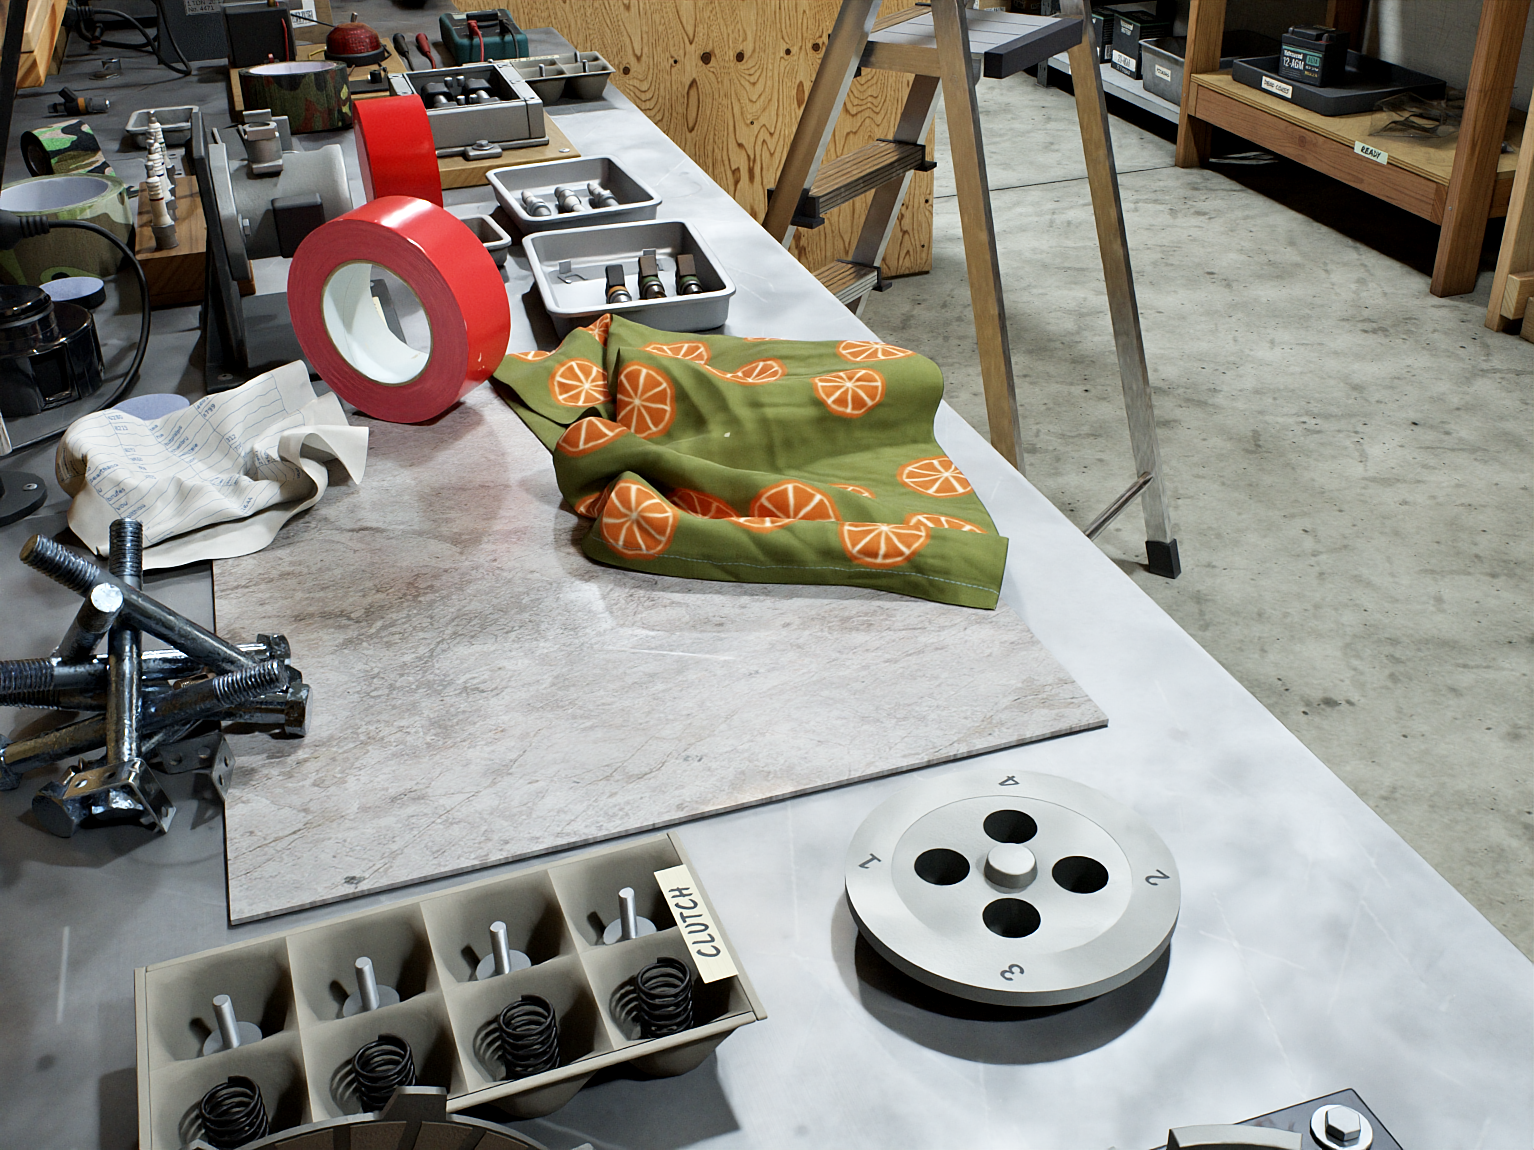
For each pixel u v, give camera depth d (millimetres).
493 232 1271
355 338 1001
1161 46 4791
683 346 1042
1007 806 628
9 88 823
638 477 834
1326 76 4152
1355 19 4432
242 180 1056
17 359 1014
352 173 1492
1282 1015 556
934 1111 525
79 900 627
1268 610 2466
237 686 682
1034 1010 562
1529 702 2237
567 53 1903
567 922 565
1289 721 2216
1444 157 3611
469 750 699
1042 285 3717
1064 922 571
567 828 651
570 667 753
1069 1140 513
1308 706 2245
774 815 659
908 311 3600
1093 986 546
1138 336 2393
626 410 926
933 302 3644
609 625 784
